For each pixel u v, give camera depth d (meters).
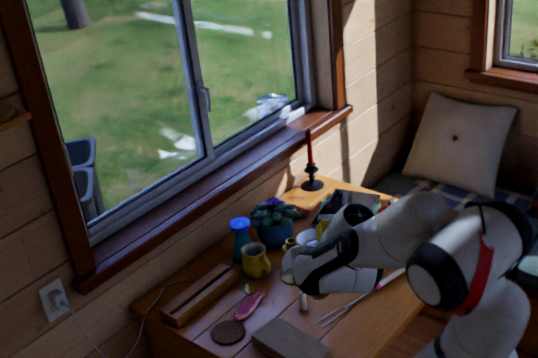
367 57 2.787
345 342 1.827
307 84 2.670
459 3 2.832
